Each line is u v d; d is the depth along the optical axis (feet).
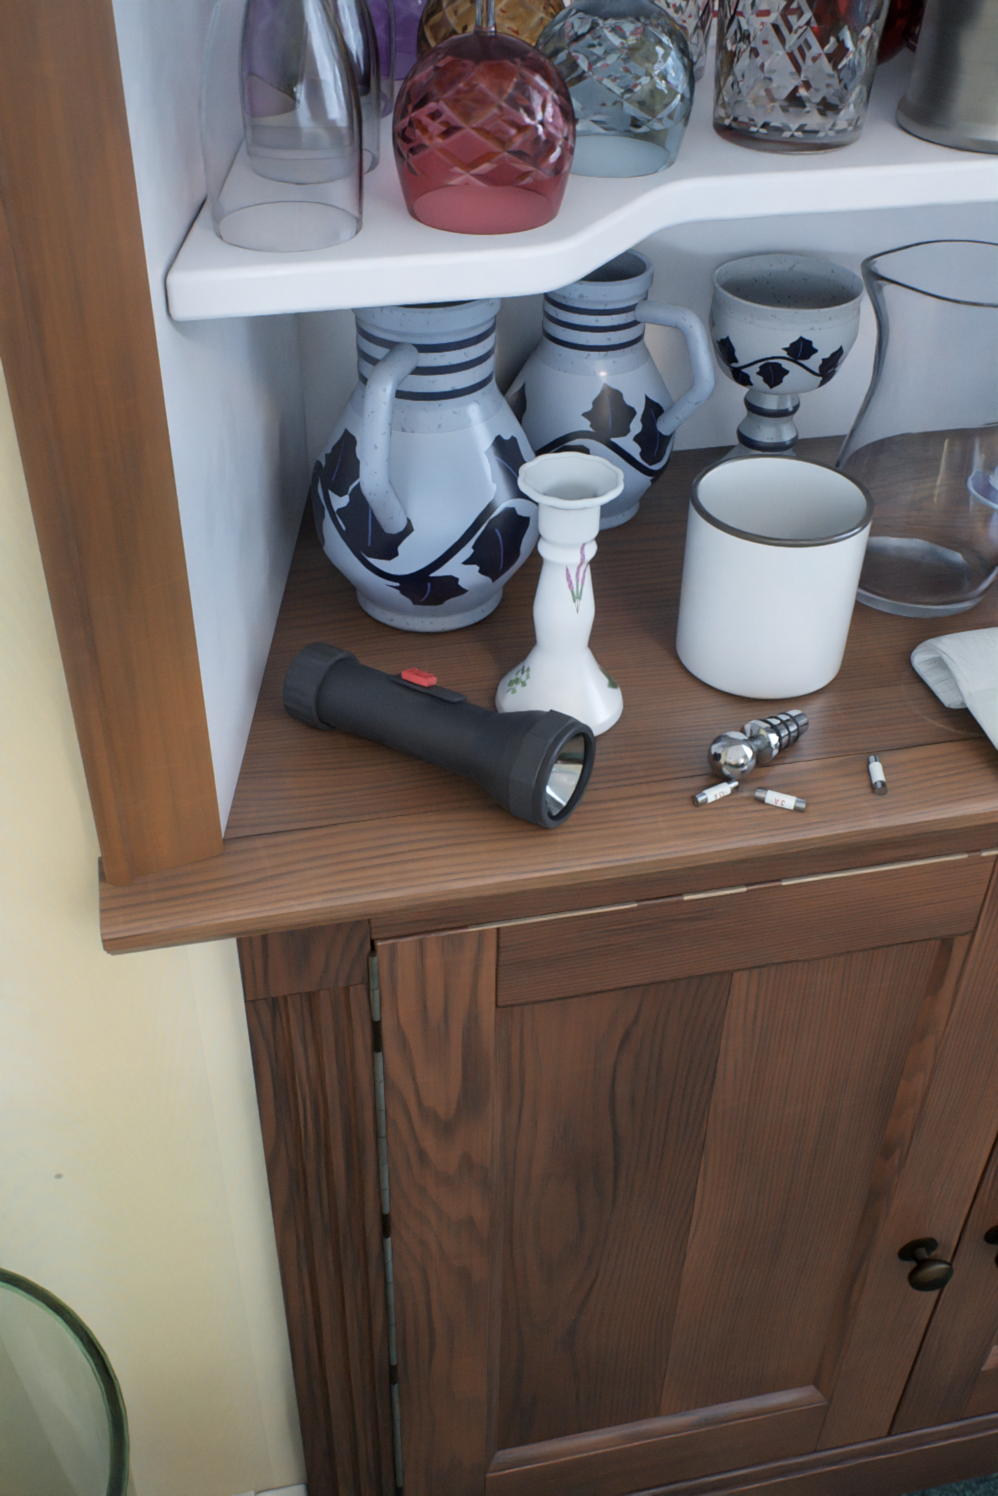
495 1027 2.670
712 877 2.544
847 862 2.595
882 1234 3.405
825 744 2.554
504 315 3.102
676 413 2.903
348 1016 2.571
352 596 2.902
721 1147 3.117
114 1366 3.193
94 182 1.665
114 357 1.791
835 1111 3.125
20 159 1.620
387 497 2.440
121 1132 2.730
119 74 1.613
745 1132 3.102
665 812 2.411
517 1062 2.800
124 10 1.646
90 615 1.984
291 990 2.491
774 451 3.134
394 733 2.425
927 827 2.433
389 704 2.427
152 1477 3.513
